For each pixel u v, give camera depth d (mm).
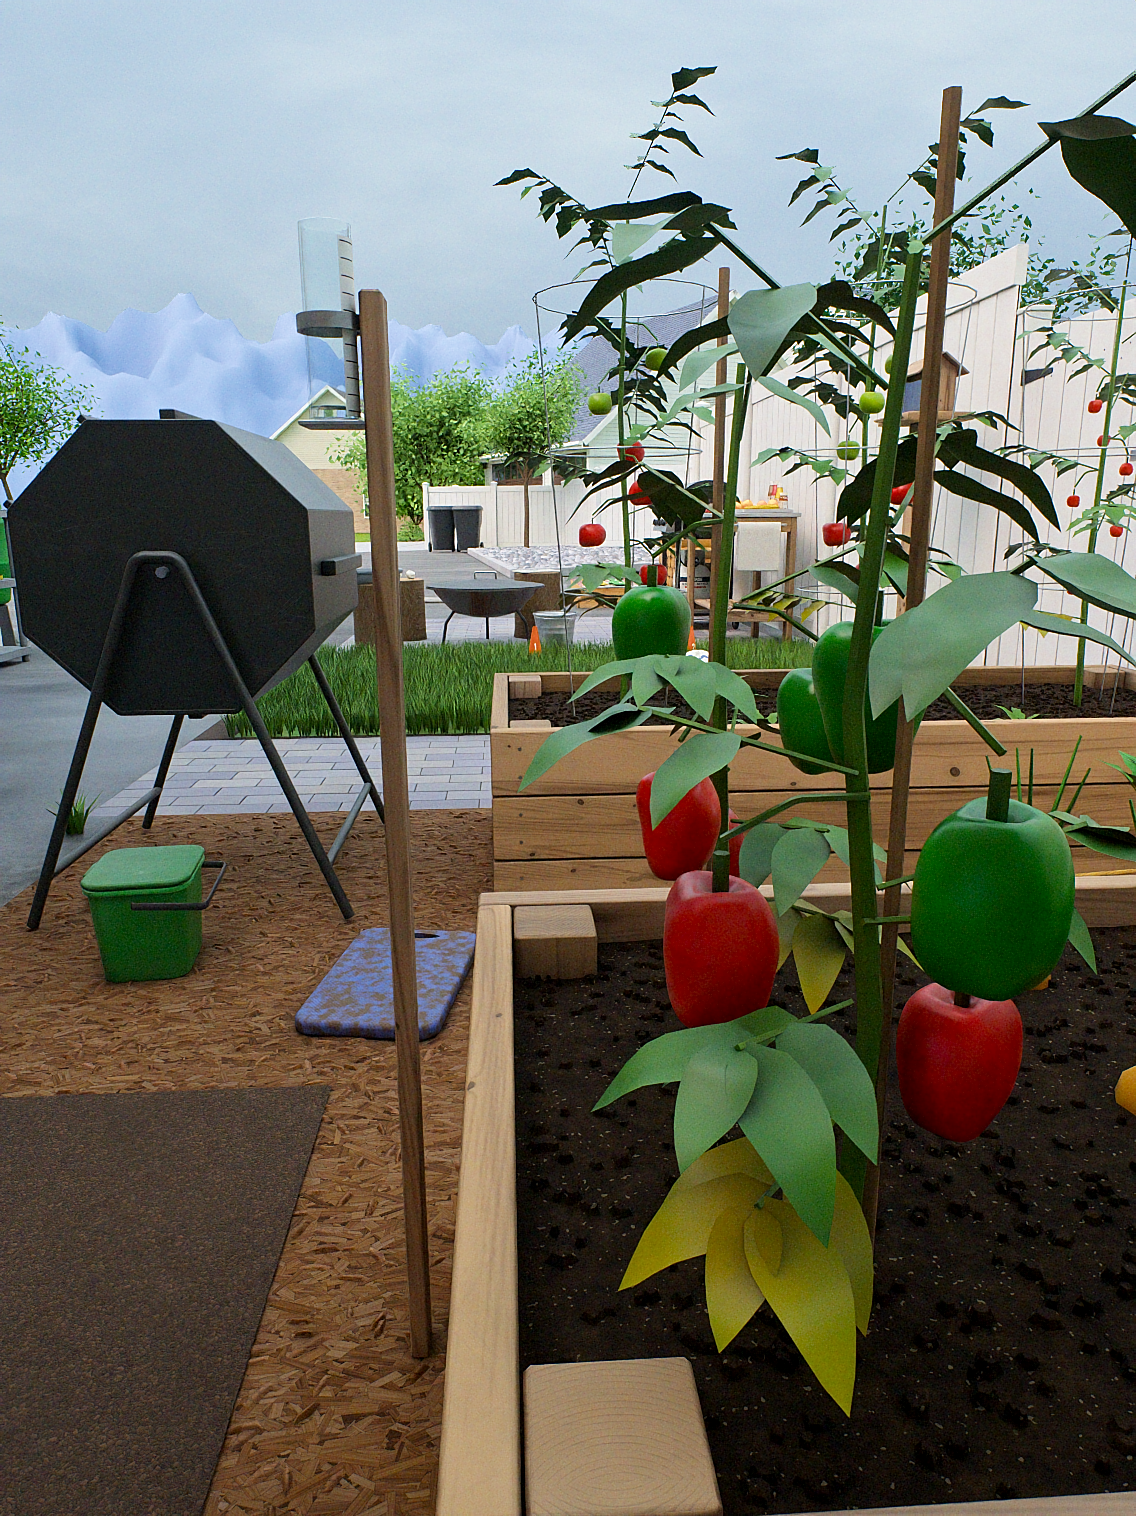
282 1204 1261
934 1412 547
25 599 1998
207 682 2059
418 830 2783
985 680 2879
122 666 2040
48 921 2166
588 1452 472
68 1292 1119
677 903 596
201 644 2040
